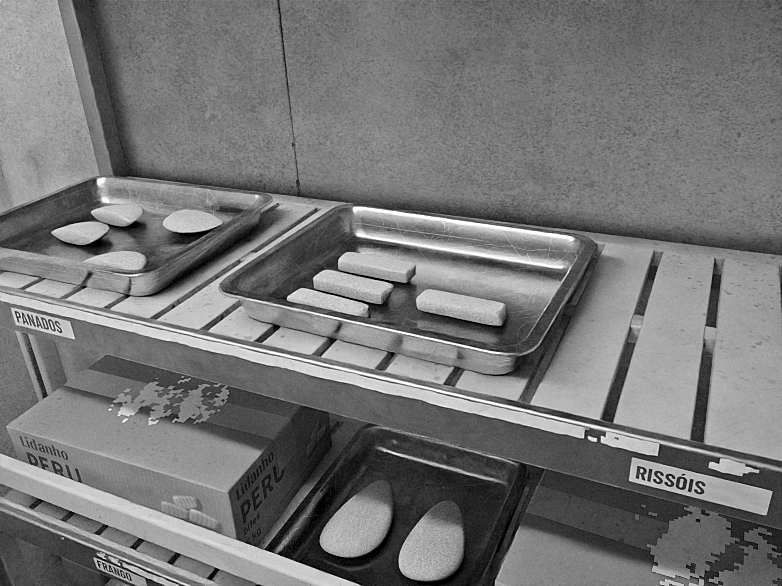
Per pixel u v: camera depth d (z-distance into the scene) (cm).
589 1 77.5
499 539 87.7
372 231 87.0
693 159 80.0
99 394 104.0
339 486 100.9
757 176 77.9
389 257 82.6
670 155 80.8
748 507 47.9
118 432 95.7
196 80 105.0
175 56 104.8
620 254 80.7
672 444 48.5
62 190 98.7
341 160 100.2
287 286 76.8
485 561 84.5
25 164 130.1
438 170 94.3
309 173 103.6
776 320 66.1
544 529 76.9
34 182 131.2
